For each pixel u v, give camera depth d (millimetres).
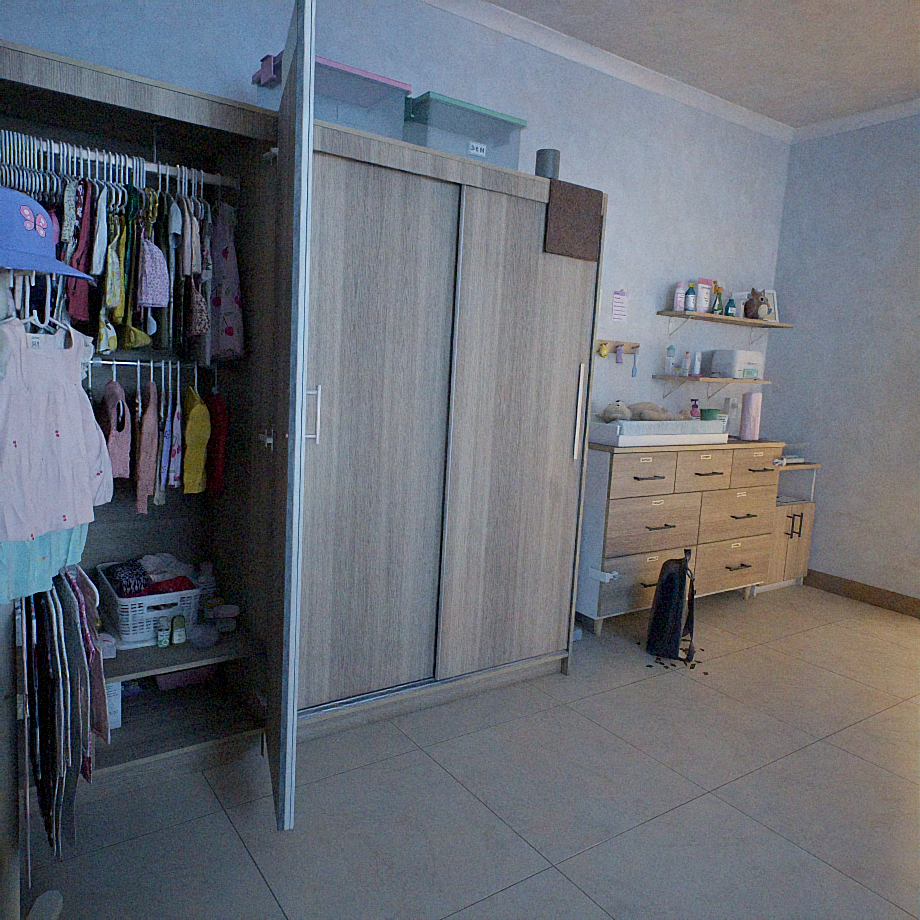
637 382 3789
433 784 2038
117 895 1574
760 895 1682
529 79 3130
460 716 2435
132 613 2028
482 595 2510
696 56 3281
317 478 2127
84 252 1834
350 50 2659
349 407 2155
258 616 2127
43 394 1147
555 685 2712
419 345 2263
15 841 1283
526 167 3186
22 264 1075
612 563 3132
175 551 2453
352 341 2130
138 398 1985
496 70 3028
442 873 1690
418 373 2275
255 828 1813
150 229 1910
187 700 2248
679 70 3440
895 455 3819
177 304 2085
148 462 1961
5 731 1247
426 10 2810
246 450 2170
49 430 1179
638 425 3136
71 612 1261
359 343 2144
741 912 1625
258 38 2470
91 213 1893
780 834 1909
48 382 1162
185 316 2039
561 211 2448
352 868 1691
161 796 1921
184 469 2032
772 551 3954
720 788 2102
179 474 2060
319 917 1541
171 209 1878
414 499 2333
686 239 3850
